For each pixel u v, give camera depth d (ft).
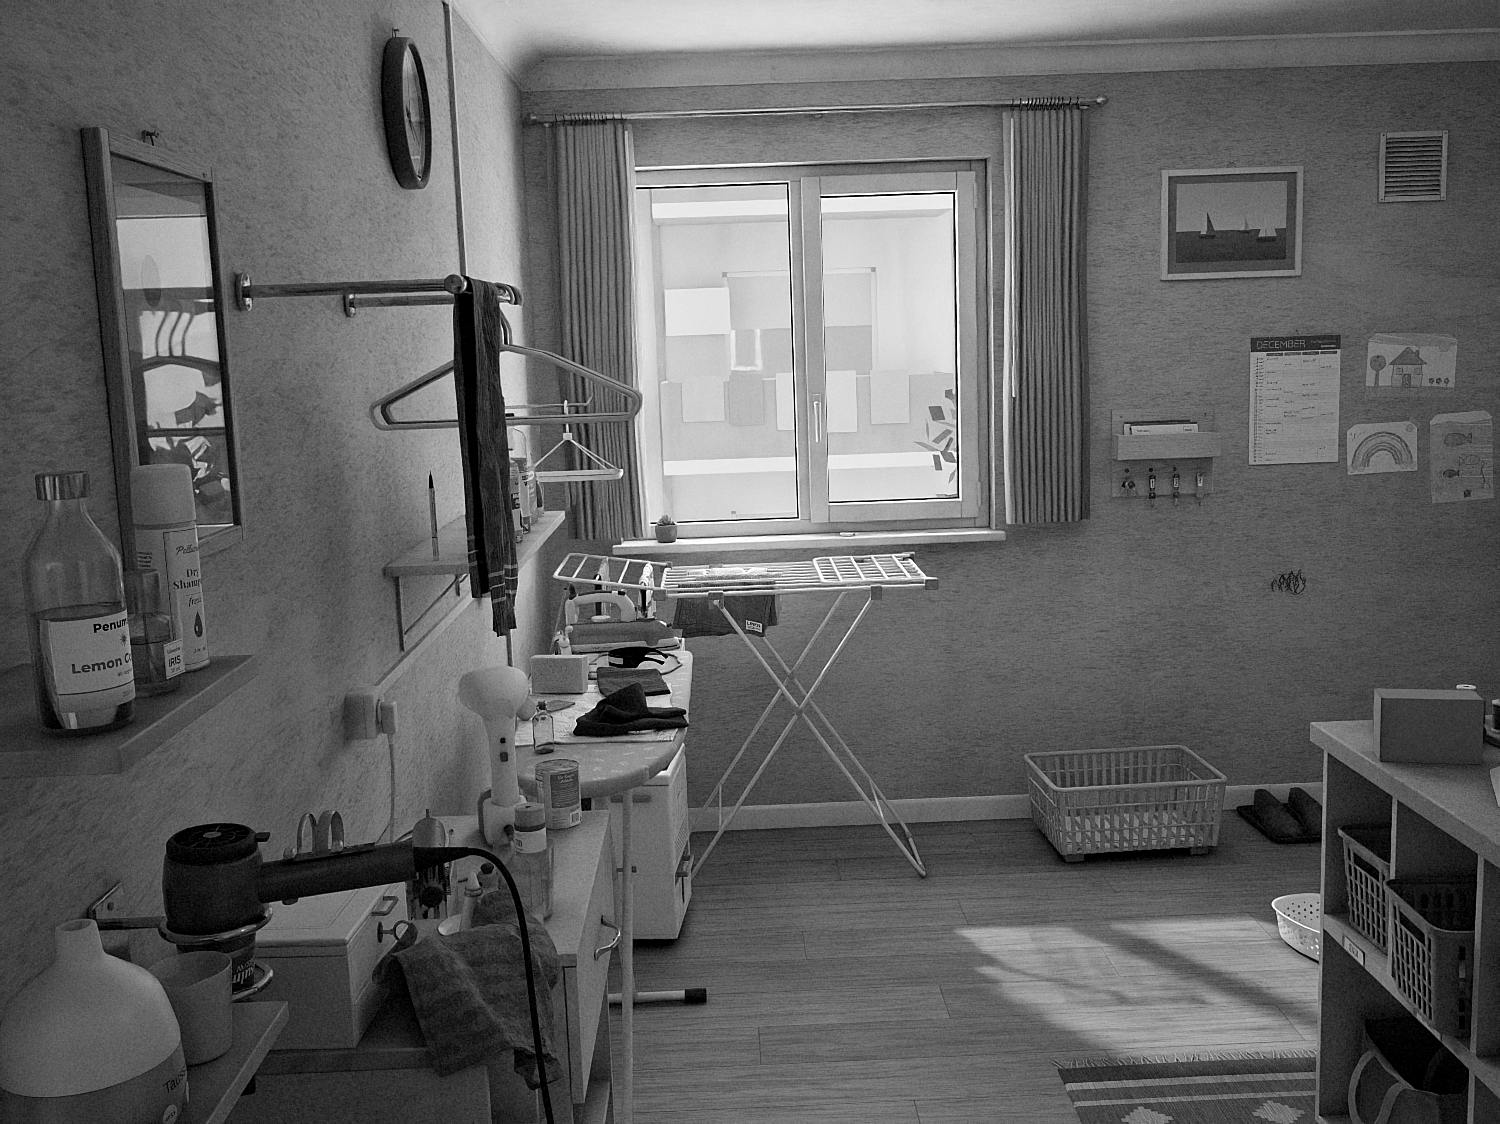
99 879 4.576
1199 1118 10.288
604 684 10.866
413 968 5.019
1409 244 15.987
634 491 15.957
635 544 16.246
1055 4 13.553
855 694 16.586
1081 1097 10.622
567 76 15.451
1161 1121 10.265
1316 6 14.037
